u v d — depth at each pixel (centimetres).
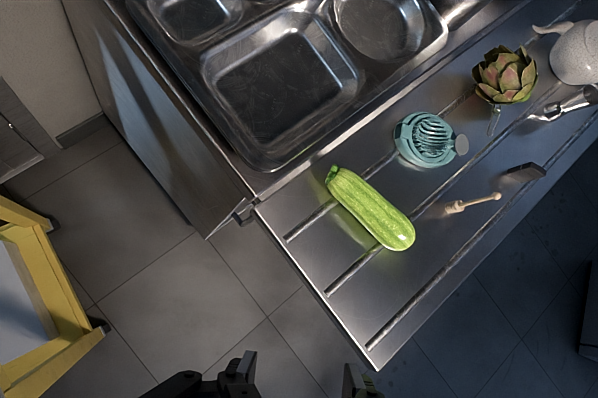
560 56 80.1
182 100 54.8
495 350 167.1
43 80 95.0
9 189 126.2
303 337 144.9
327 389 144.2
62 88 103.1
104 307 128.2
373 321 62.9
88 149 134.9
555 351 175.9
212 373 134.1
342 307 61.9
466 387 160.3
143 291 132.3
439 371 158.1
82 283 127.6
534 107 80.4
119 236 133.0
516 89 69.3
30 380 57.5
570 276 185.6
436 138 70.7
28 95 96.1
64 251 127.7
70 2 70.4
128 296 130.8
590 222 195.0
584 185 198.1
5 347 92.2
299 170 64.0
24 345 93.3
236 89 56.2
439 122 70.2
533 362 171.6
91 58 86.8
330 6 59.3
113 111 108.5
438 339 160.3
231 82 56.2
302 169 64.1
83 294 127.2
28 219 100.5
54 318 104.8
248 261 143.8
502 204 74.2
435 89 74.3
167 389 16.6
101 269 129.9
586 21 78.9
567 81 82.8
